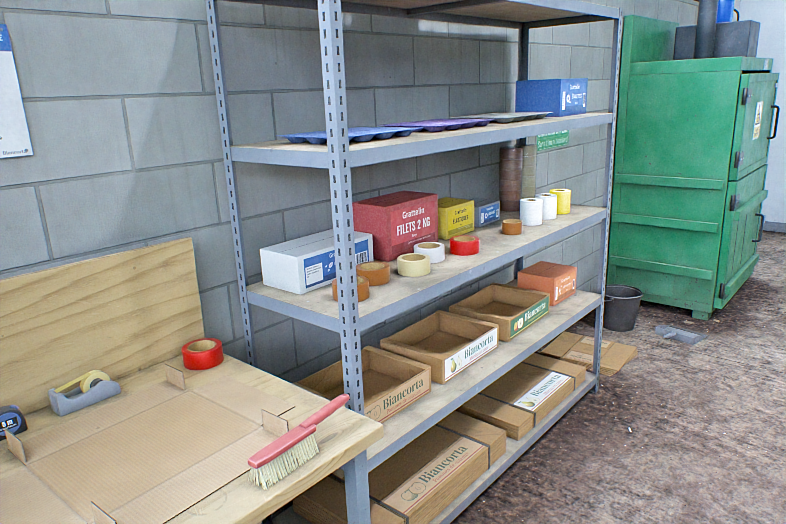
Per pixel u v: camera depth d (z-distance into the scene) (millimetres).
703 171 3782
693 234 3911
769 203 6168
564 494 2363
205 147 1787
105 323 1554
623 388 3158
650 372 3319
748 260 4397
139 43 1590
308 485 1180
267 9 1877
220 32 1698
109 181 1586
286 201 2055
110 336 1570
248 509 1079
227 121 1760
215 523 1047
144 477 1176
